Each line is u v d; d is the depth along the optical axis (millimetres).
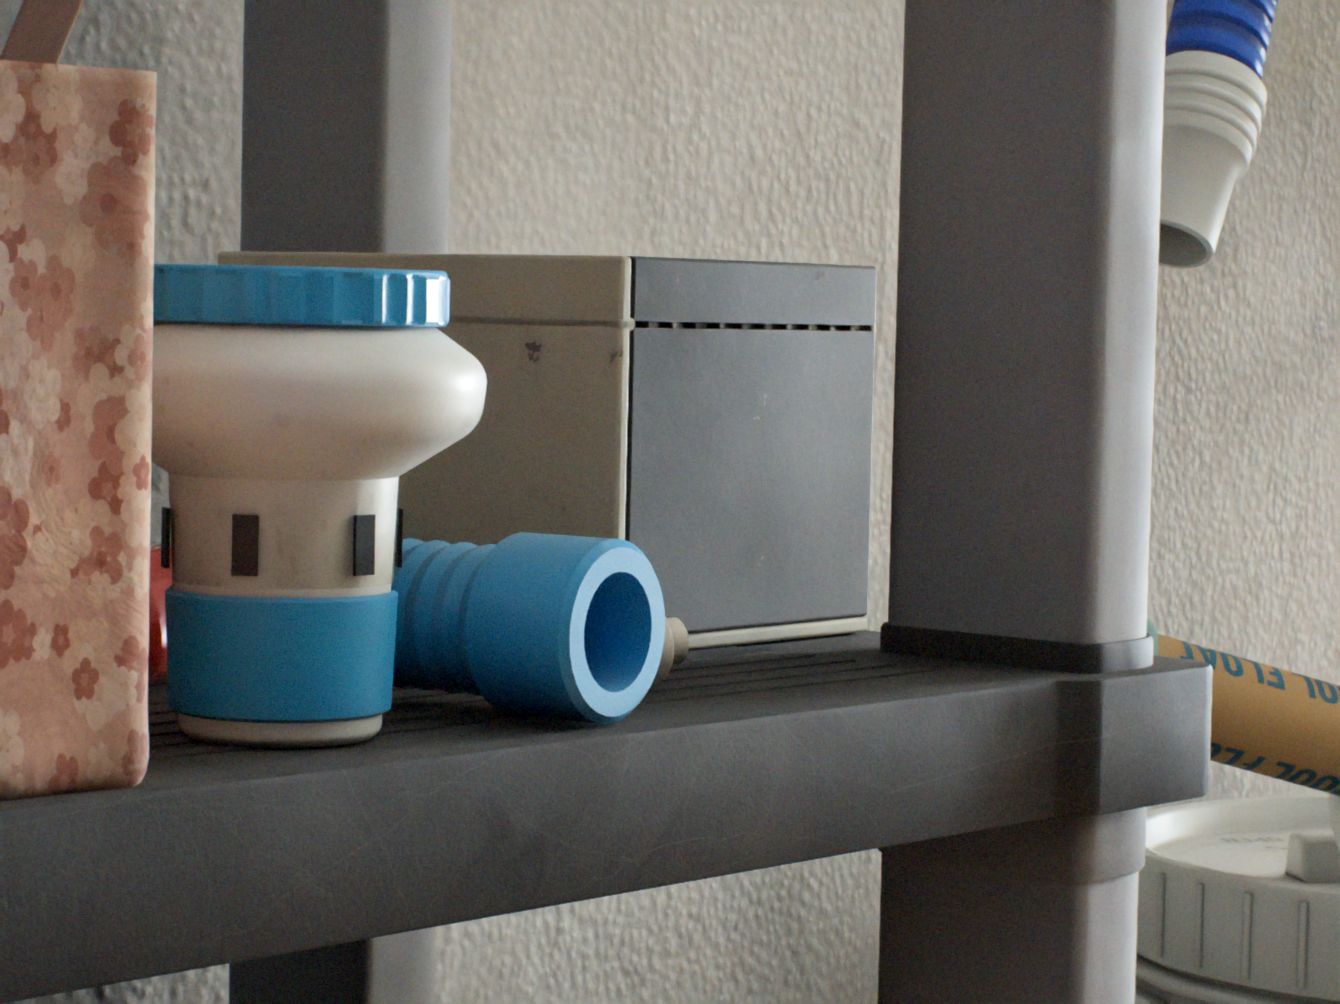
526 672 803
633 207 1432
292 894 725
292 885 724
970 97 983
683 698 873
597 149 1412
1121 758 959
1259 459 1830
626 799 806
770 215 1500
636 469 968
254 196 1194
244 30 1196
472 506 998
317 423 731
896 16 1564
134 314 688
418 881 754
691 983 1494
